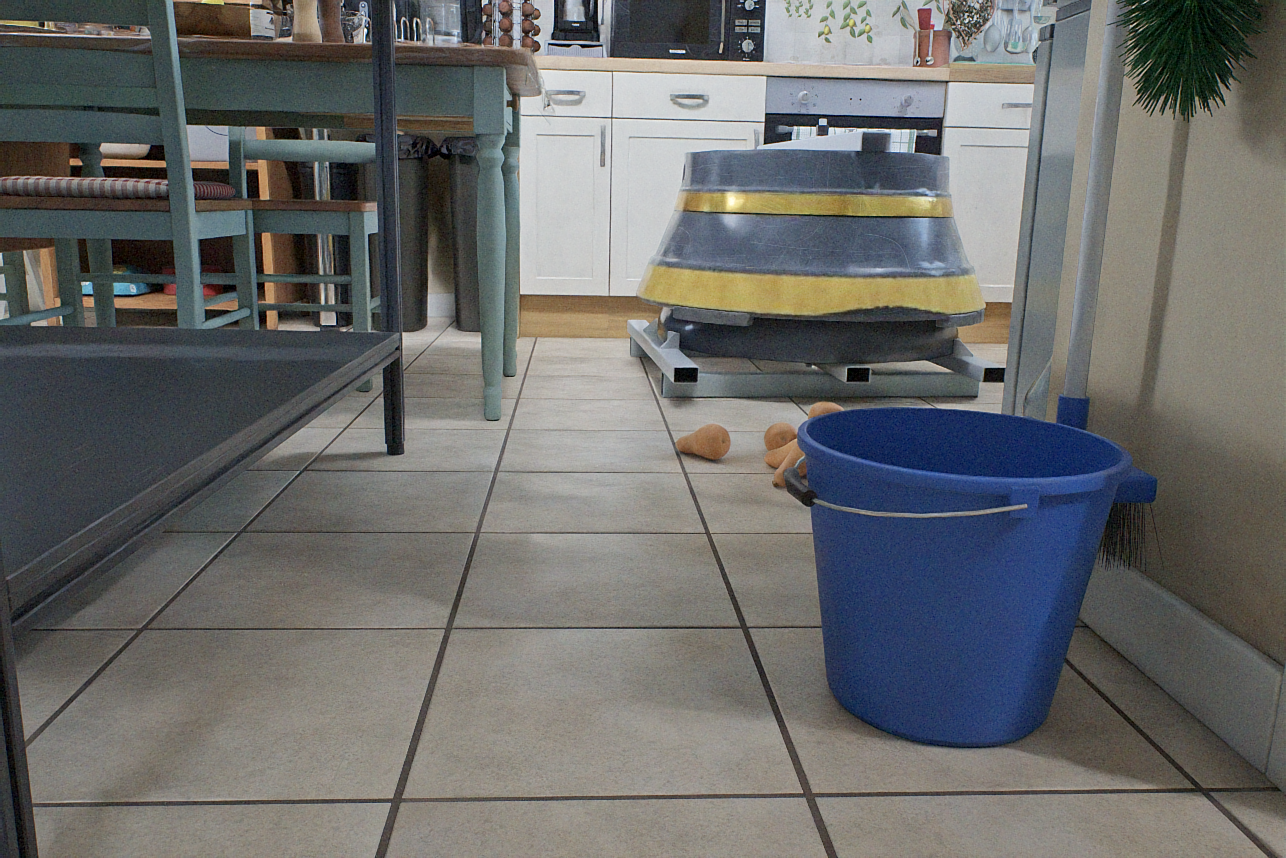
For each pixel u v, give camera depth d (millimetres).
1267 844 780
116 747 879
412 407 2305
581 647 1094
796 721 949
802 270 2352
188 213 1927
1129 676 1055
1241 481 928
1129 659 1085
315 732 911
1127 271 1123
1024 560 838
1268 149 895
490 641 1104
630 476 1773
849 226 2374
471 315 3564
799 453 1706
